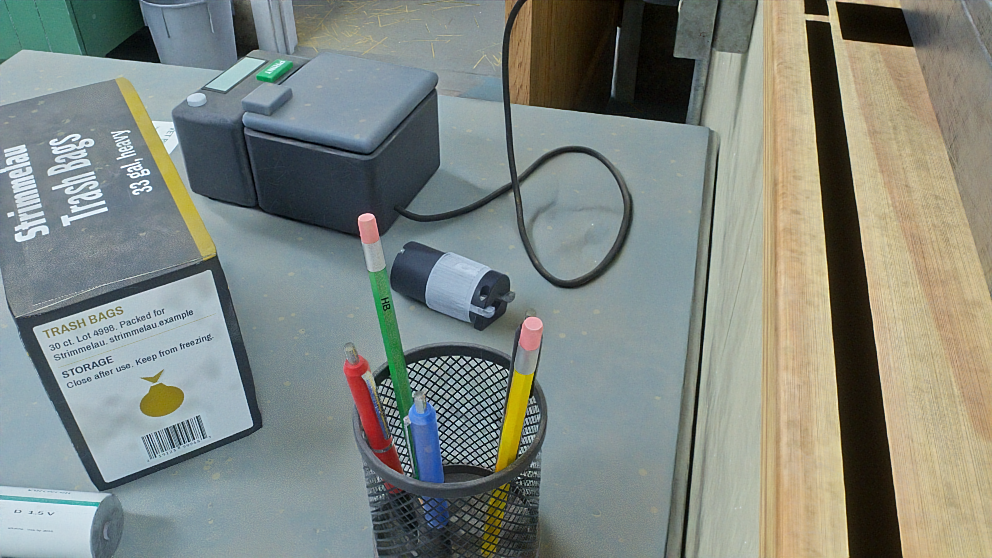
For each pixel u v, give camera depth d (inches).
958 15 9.23
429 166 25.63
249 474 17.94
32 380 20.01
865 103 9.85
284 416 19.16
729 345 14.86
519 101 51.37
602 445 18.51
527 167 26.95
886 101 9.89
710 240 25.70
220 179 24.59
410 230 24.45
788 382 6.50
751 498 9.54
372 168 22.33
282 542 16.69
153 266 15.44
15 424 18.97
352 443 18.58
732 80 27.07
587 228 24.49
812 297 7.25
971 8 8.81
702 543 14.01
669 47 86.65
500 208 25.26
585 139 28.24
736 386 12.80
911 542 5.43
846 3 12.10
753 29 20.97
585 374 20.13
